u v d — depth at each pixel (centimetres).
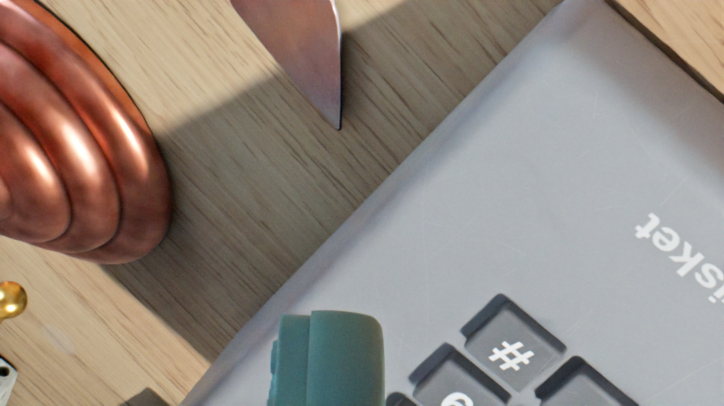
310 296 37.1
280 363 18.1
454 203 34.7
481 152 33.9
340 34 37.7
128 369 53.7
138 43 41.9
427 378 36.7
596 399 35.5
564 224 34.2
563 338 35.5
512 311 35.3
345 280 36.4
